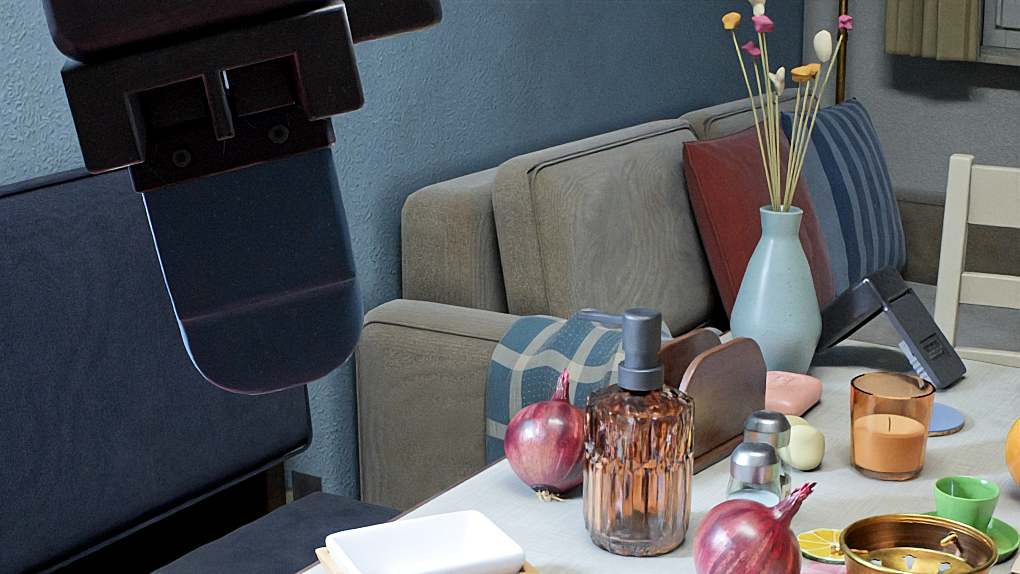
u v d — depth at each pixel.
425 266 2.384
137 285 1.812
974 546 1.050
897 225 3.119
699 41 3.279
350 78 0.275
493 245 2.406
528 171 2.300
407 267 2.404
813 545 1.134
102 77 0.266
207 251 0.311
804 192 2.752
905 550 1.078
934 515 1.174
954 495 1.147
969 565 1.052
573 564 1.113
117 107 0.268
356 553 1.045
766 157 2.676
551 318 2.238
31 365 1.680
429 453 2.328
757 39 3.544
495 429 2.230
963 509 1.104
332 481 2.441
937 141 3.687
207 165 0.303
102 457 1.795
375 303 2.450
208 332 0.320
